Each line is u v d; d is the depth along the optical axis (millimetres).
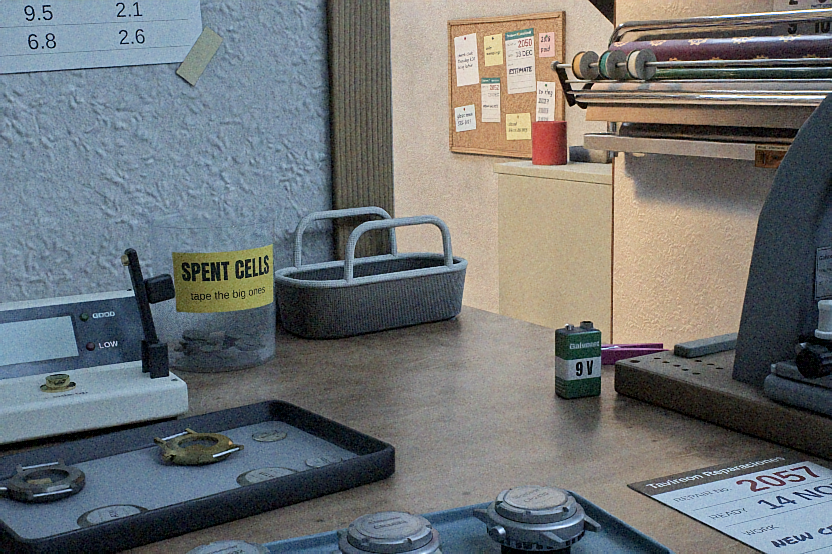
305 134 1002
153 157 931
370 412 732
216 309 825
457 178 4190
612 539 518
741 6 2025
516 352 878
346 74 1005
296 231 984
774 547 513
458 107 4113
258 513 567
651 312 2296
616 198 2344
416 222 948
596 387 756
